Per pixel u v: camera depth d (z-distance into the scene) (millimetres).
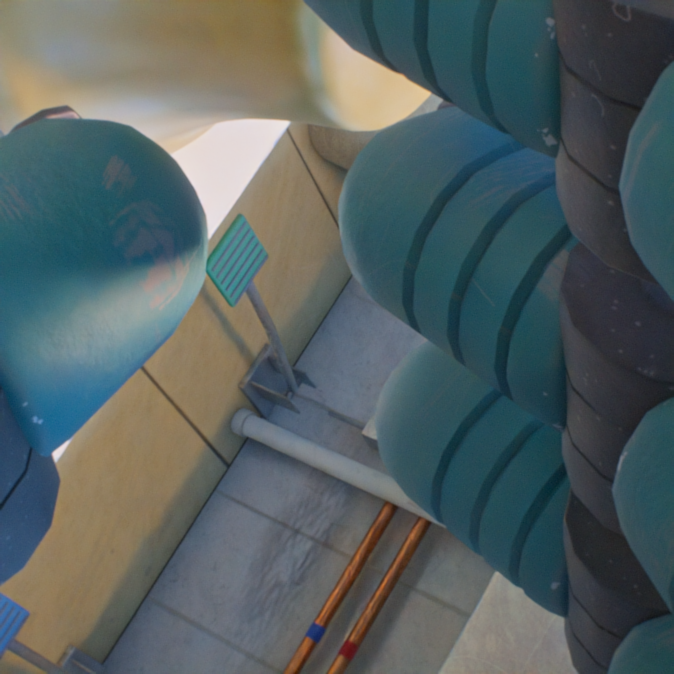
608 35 92
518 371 131
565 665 1303
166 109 200
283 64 178
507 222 132
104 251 142
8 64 190
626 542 145
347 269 2249
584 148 102
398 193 140
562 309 123
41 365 136
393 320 2195
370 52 122
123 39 187
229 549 2069
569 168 106
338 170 2124
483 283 132
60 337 138
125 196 144
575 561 146
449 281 135
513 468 158
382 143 145
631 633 142
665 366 114
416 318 142
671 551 111
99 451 1855
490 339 132
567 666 1302
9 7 185
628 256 105
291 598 1994
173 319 153
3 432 135
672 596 114
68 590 1900
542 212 131
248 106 193
